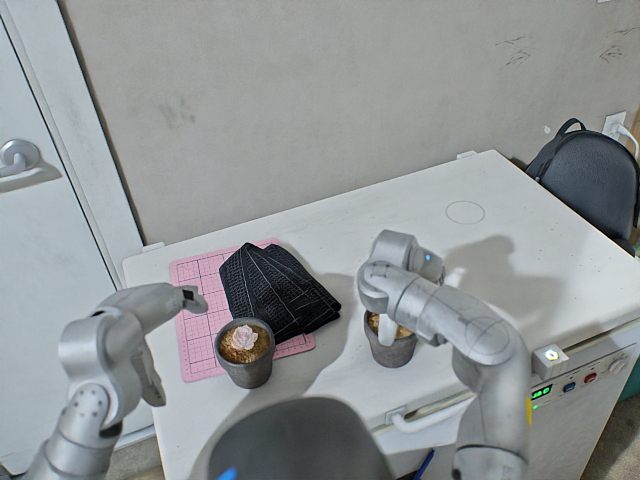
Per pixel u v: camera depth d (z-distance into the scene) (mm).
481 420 513
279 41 1100
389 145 1358
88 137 1054
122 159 1119
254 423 339
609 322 949
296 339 943
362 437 328
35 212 1115
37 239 1151
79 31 956
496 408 517
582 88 1494
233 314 981
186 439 819
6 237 1123
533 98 1448
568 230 1111
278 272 1009
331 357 913
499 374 547
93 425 511
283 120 1207
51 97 988
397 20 1171
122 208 1169
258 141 1213
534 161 1364
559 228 1117
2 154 1018
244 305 983
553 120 1523
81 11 939
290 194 1330
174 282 1067
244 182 1261
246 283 1006
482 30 1265
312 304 954
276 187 1303
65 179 1099
